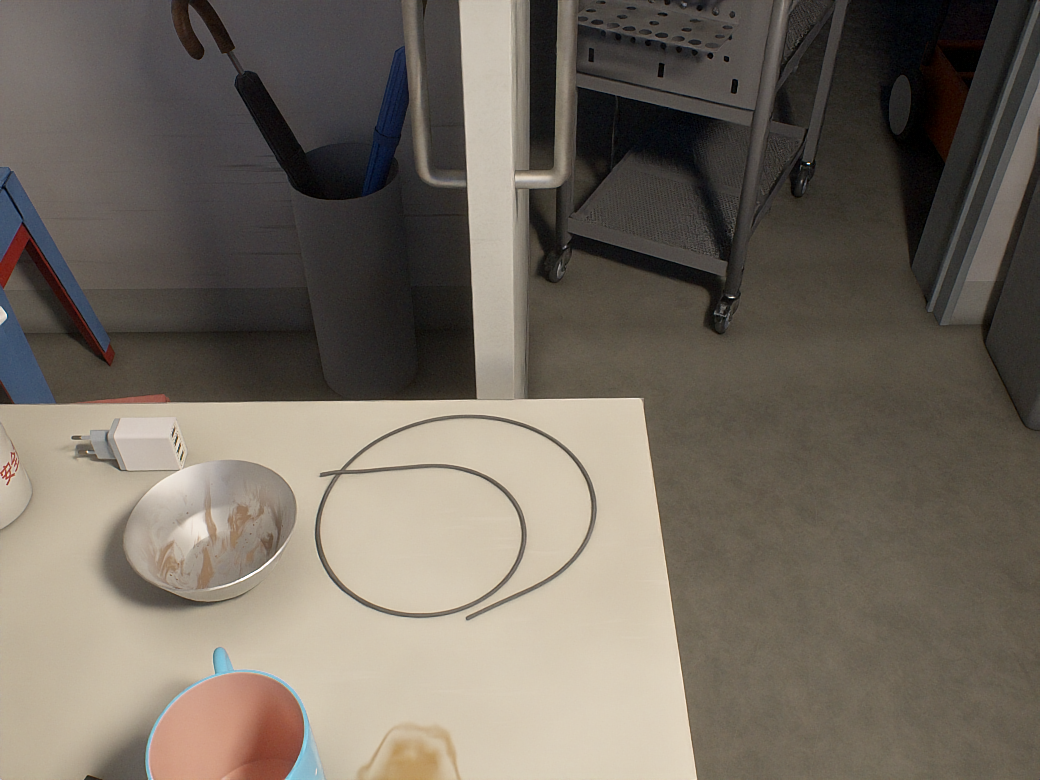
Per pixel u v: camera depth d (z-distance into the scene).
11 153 1.913
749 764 1.485
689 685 1.580
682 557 1.762
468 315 2.197
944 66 2.642
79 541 0.860
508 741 0.725
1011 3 1.892
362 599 0.811
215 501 0.858
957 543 1.783
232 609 0.809
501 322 0.975
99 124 1.874
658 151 2.513
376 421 0.965
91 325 2.057
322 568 0.838
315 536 0.863
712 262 2.138
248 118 1.869
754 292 2.317
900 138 2.774
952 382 2.091
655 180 2.417
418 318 2.201
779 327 2.224
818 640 1.639
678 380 2.098
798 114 2.937
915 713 1.544
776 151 2.512
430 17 1.742
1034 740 1.511
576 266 2.392
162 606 0.811
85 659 0.776
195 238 2.051
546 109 2.963
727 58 2.098
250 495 0.855
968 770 1.477
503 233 0.904
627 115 2.935
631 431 0.954
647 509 0.884
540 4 3.526
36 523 0.874
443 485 0.905
